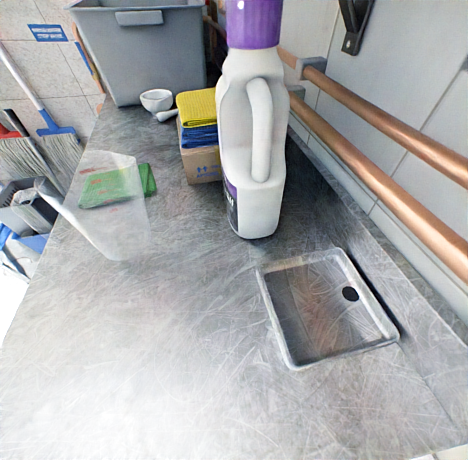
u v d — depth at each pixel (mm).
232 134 296
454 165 162
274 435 223
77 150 1236
